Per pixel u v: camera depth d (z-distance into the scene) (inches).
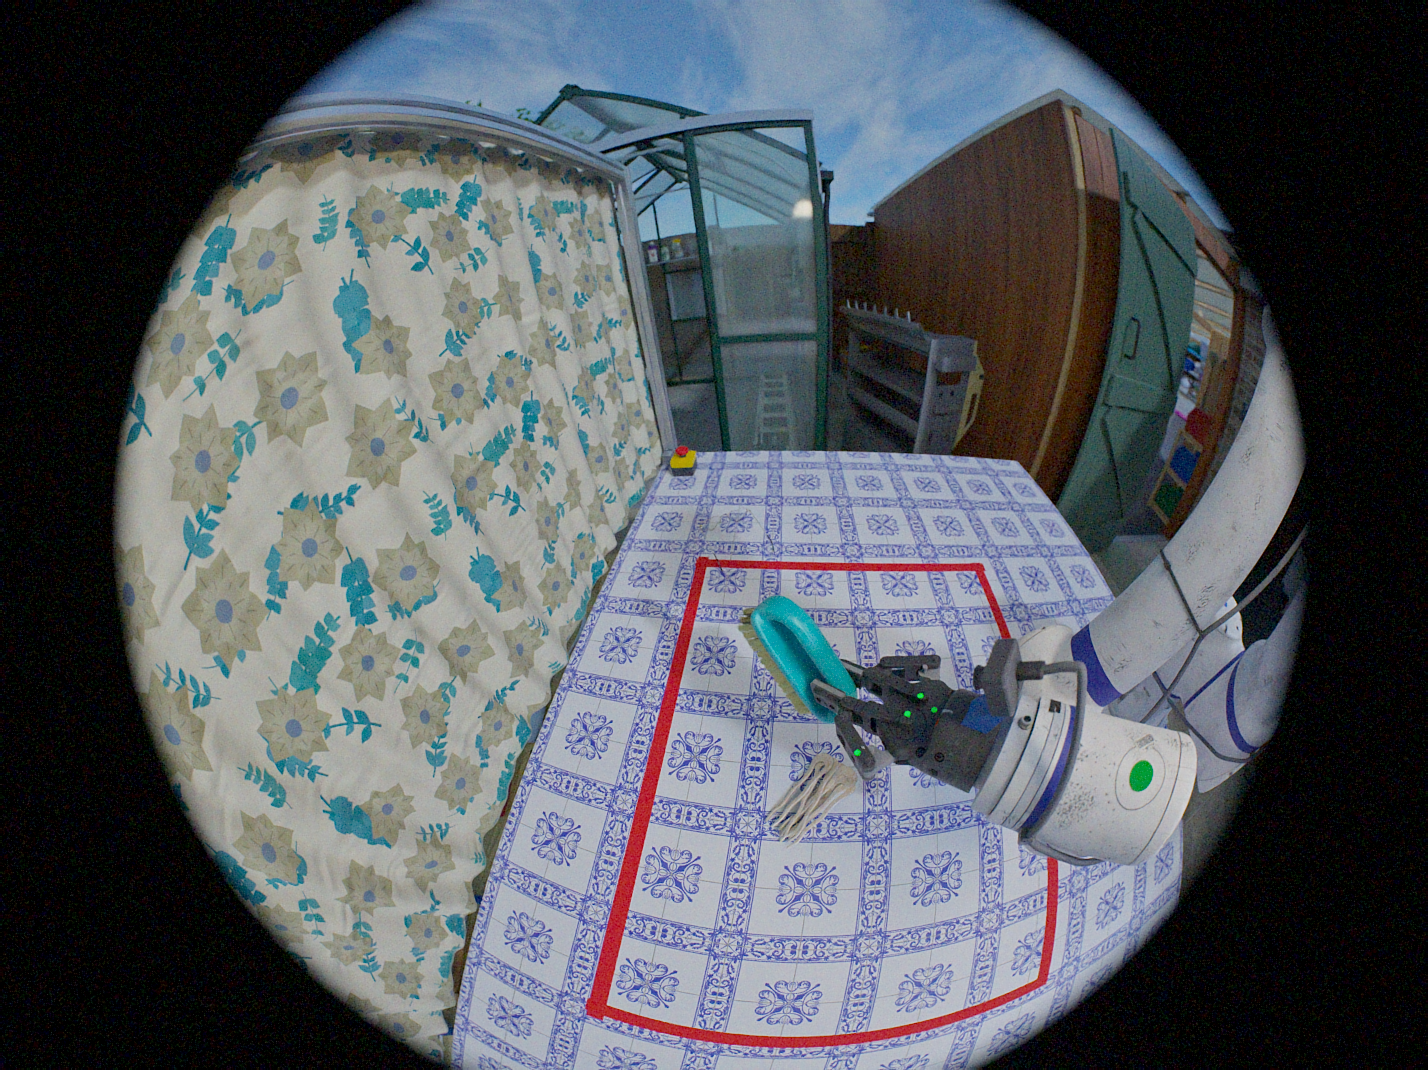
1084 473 37.85
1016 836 10.06
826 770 16.11
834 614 25.15
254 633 4.54
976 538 28.58
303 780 4.82
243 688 3.49
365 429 9.77
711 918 10.88
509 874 12.17
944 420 64.14
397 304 9.86
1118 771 3.01
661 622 26.61
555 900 11.32
